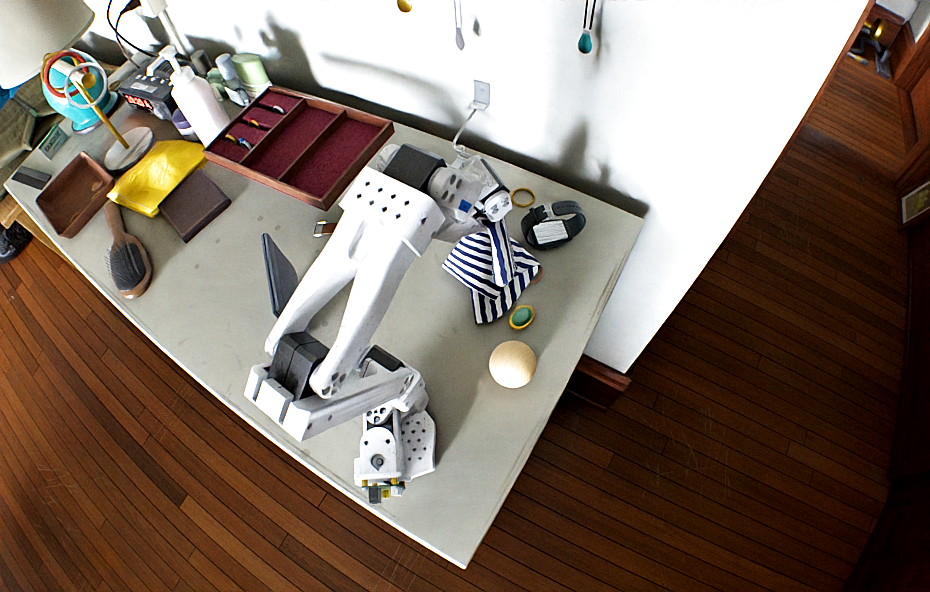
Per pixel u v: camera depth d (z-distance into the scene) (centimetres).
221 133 58.6
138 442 131.9
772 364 136.4
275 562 115.7
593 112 53.1
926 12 178.4
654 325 85.4
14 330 153.8
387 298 27.3
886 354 134.7
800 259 153.8
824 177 172.3
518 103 58.2
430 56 58.4
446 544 42.8
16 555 110.7
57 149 75.4
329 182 54.9
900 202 162.3
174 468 128.1
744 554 111.1
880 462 118.1
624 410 132.9
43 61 55.6
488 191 33.7
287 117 59.4
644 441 128.3
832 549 108.2
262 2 63.5
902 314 141.2
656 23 39.3
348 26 60.3
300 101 60.4
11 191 71.6
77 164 69.9
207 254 59.9
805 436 124.9
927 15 176.9
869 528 109.2
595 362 112.1
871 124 189.7
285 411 25.7
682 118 46.9
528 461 127.6
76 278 164.2
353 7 56.6
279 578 113.6
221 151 57.4
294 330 27.6
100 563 112.6
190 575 112.9
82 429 133.7
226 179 66.3
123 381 142.0
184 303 56.4
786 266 152.7
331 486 125.9
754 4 32.4
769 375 134.9
